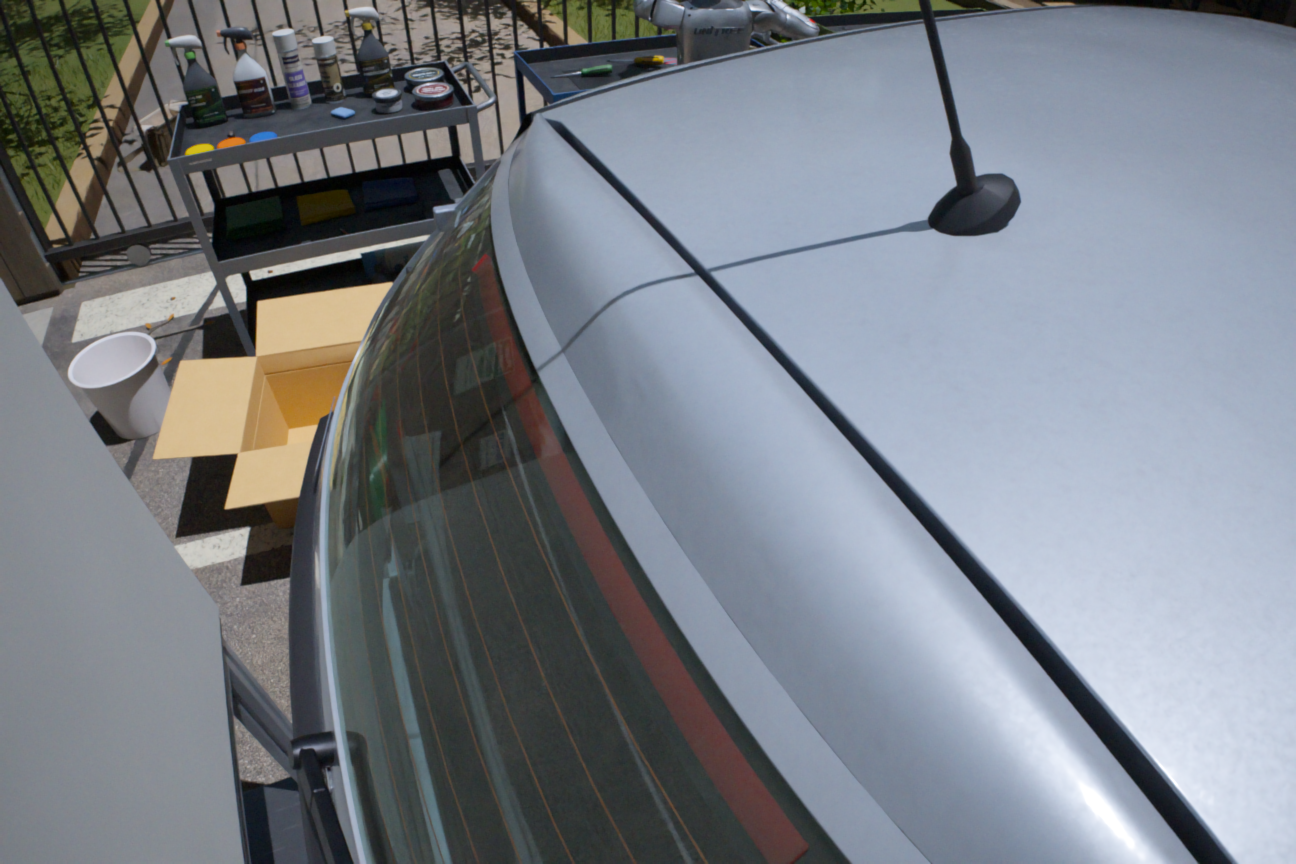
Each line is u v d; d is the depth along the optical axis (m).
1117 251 0.416
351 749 0.531
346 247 2.257
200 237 2.047
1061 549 0.290
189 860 0.637
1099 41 0.744
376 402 0.998
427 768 0.879
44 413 0.636
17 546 0.525
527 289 0.532
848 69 0.704
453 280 1.132
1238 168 0.484
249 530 2.063
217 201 2.415
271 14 5.972
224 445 1.858
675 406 0.381
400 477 1.082
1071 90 0.606
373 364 0.881
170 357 2.613
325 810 0.490
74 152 3.731
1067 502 0.304
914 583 0.288
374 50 2.203
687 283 0.438
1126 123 0.545
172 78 4.838
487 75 4.737
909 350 0.373
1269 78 0.640
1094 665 0.259
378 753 0.553
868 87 0.648
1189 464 0.309
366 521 0.920
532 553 0.752
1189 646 0.258
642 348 0.413
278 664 1.772
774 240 0.458
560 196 0.558
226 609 1.876
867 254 0.435
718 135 0.594
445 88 2.230
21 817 0.414
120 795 0.557
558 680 0.647
